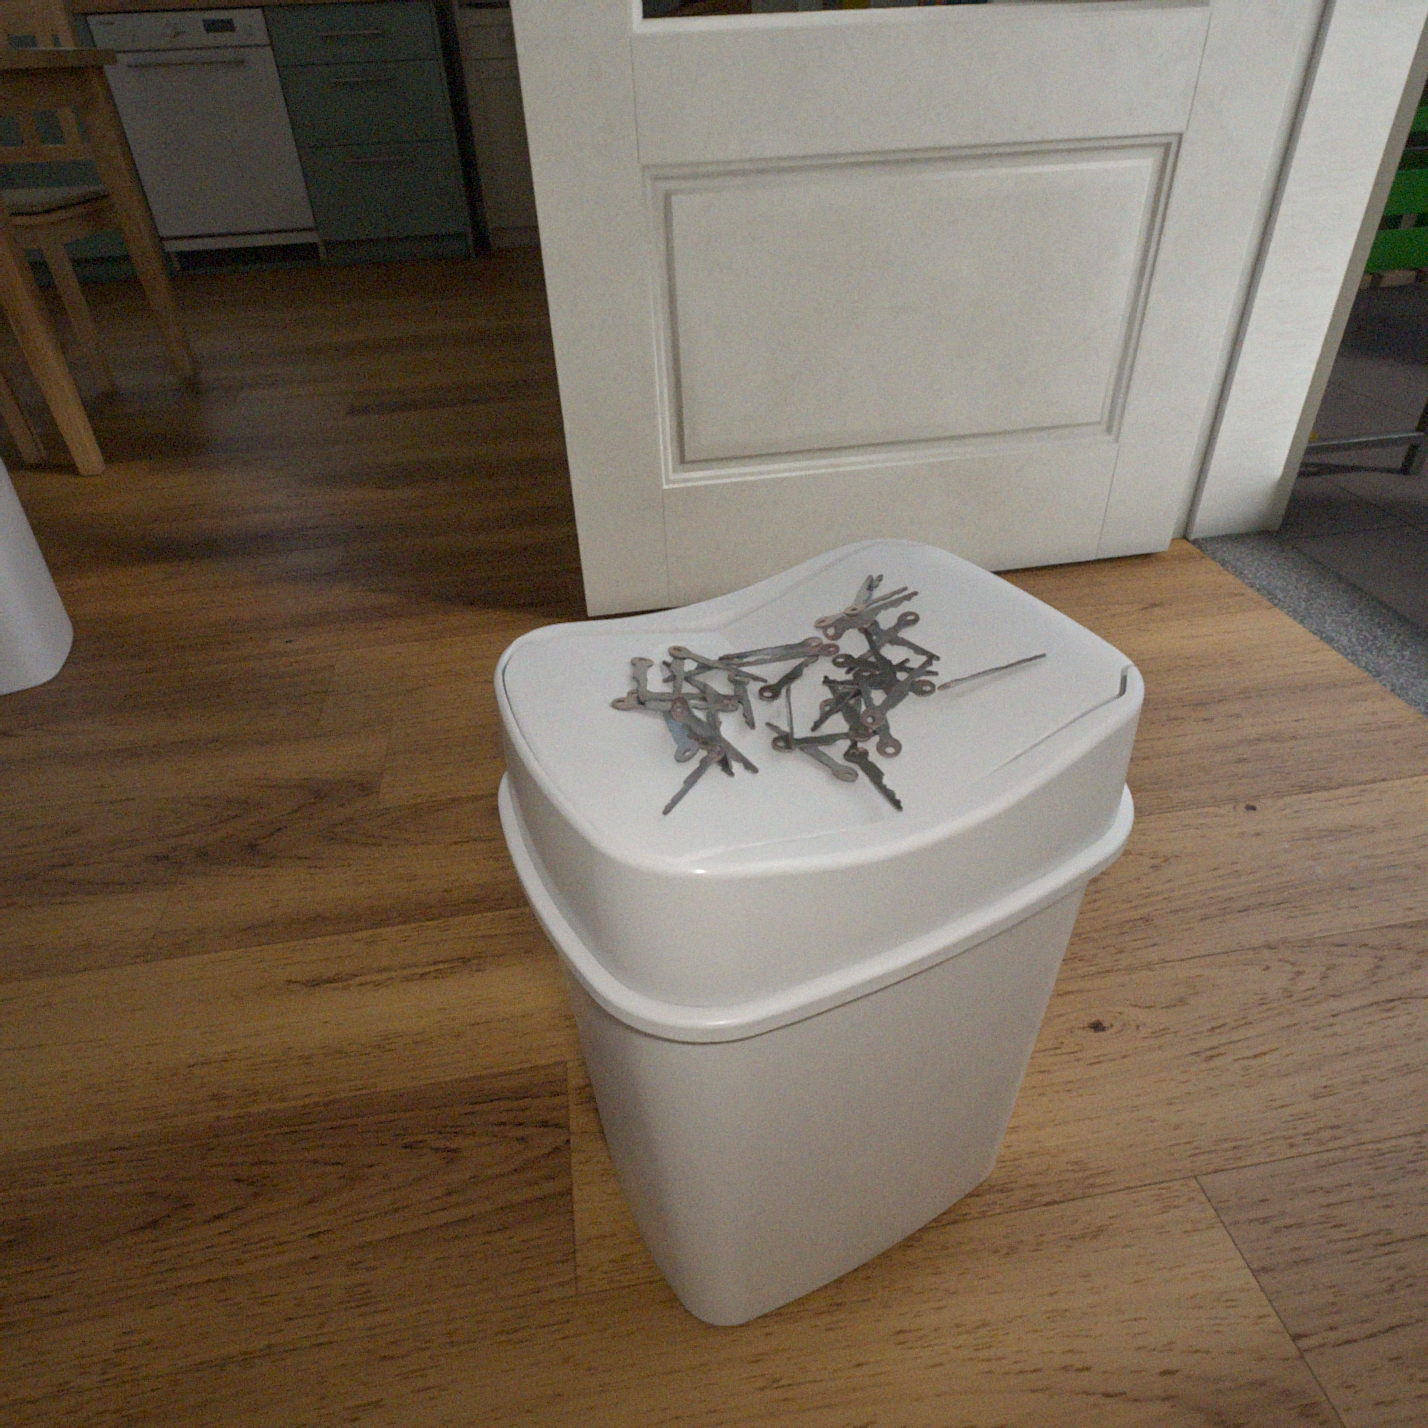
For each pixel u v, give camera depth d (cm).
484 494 187.9
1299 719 118.3
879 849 41.3
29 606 132.3
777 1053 46.7
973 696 49.6
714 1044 44.9
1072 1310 65.1
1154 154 121.2
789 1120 51.0
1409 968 87.1
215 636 145.6
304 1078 82.1
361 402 240.4
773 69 108.4
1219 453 150.9
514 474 196.1
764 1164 52.8
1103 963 88.9
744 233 117.8
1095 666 49.4
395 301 336.3
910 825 42.8
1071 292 128.5
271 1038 85.6
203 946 94.7
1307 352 143.7
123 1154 77.0
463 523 176.8
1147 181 122.5
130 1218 72.7
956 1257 68.1
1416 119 144.9
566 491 187.5
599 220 114.1
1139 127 118.1
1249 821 103.7
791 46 107.4
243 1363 64.3
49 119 349.7
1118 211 123.6
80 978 92.0
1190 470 153.5
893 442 137.0
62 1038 86.4
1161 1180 72.1
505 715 47.9
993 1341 63.7
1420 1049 80.3
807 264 121.0
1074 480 144.2
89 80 223.7
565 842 42.9
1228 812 105.0
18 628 131.0
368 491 191.5
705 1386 62.2
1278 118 120.1
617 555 138.9
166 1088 81.8
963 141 115.7
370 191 378.6
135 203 238.9
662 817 41.1
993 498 143.7
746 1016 42.3
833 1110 52.3
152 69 346.5
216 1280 68.8
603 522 135.6
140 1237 71.5
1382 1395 60.4
